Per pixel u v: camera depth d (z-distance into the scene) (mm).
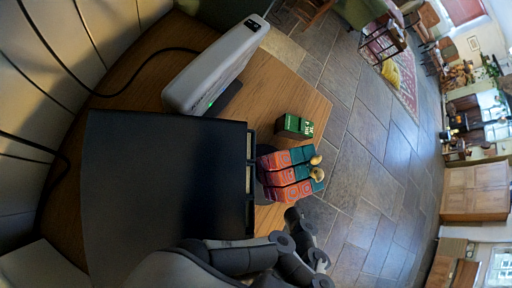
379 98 1874
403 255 1810
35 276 76
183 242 72
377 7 1320
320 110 410
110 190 93
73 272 155
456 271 1672
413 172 2043
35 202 151
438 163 2610
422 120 2423
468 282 1379
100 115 95
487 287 991
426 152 2342
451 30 2742
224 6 272
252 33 207
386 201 1700
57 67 125
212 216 118
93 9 127
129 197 98
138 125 106
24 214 119
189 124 119
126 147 101
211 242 80
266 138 348
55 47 105
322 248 1310
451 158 2755
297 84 394
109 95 223
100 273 79
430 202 2281
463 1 1780
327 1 1231
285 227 1212
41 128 138
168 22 297
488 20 1447
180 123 117
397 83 1994
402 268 1798
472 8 1703
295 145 371
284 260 92
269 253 90
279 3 1490
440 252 2097
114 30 196
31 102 102
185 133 118
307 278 84
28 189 129
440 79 3745
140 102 267
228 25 311
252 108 345
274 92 368
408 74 2447
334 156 1457
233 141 130
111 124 98
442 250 2081
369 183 1604
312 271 91
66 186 196
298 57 1458
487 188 1688
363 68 1835
